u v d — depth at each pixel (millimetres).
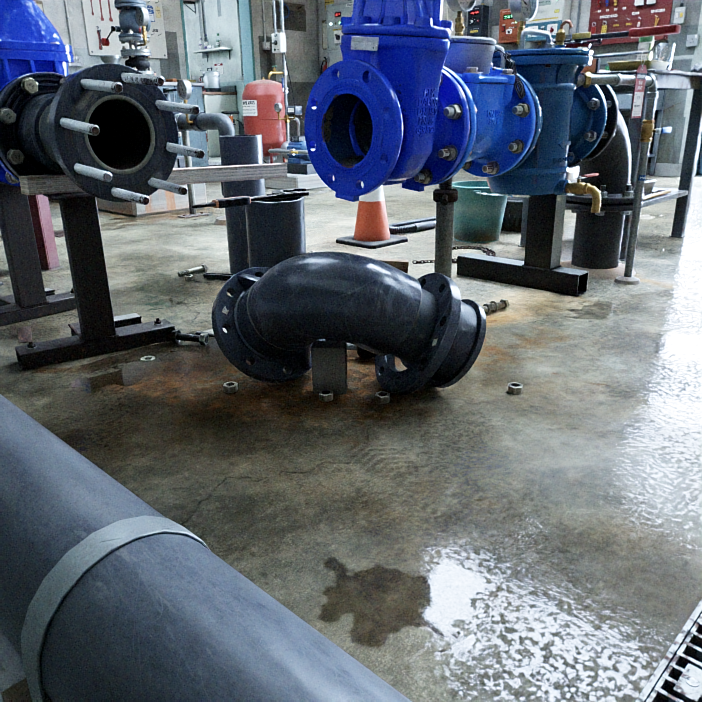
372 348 1368
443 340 1312
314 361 1436
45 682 486
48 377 1586
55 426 1334
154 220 3929
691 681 714
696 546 934
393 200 4600
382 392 1428
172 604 455
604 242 2403
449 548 940
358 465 1165
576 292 2170
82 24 6235
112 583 482
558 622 801
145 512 581
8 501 596
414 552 933
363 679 406
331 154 1480
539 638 777
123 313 2090
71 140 1331
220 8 9446
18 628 516
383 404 1405
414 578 881
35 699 513
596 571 887
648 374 1535
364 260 1332
